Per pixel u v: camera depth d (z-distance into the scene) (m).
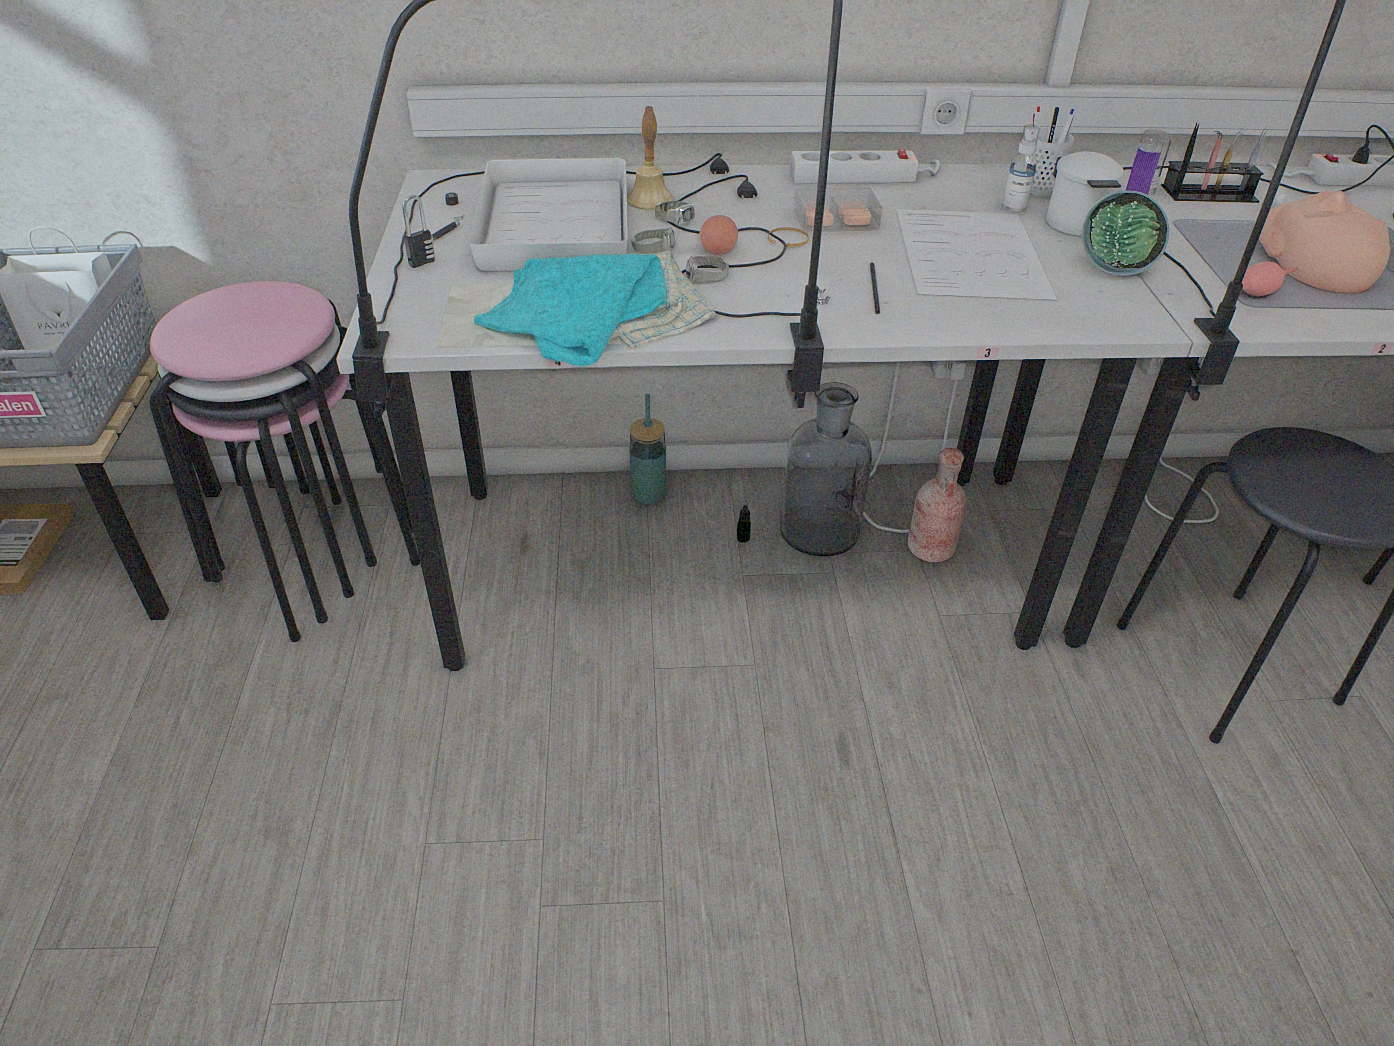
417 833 1.661
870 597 2.080
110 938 1.512
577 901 1.576
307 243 1.968
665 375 2.221
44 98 1.752
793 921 1.556
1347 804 1.716
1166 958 1.513
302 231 1.951
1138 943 1.531
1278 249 1.595
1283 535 2.238
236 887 1.582
